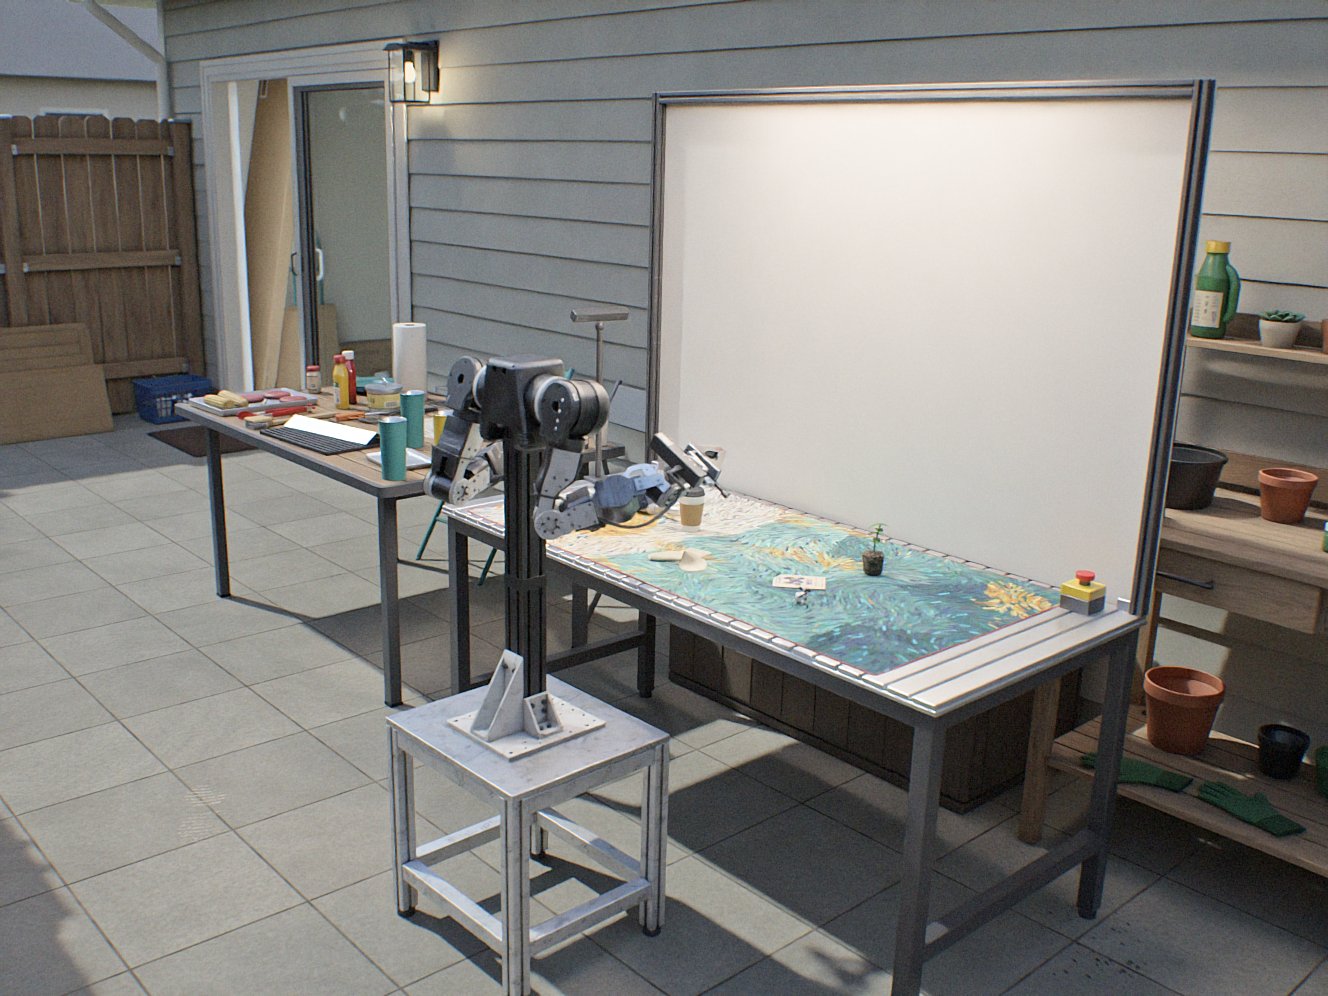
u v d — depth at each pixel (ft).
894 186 9.667
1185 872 9.835
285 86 25.606
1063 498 8.981
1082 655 8.178
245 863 9.660
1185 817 9.178
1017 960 8.703
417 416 12.929
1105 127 8.291
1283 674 10.355
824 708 11.621
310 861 9.718
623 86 15.216
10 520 18.283
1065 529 9.008
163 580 15.924
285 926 8.886
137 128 24.441
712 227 11.236
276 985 8.246
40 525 18.081
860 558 9.680
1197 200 7.866
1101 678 11.643
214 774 11.026
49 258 23.750
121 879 9.387
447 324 18.987
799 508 10.972
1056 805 10.851
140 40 24.594
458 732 8.482
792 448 10.923
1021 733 10.971
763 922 9.092
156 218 25.067
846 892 9.491
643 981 8.402
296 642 14.042
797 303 10.614
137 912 8.985
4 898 9.088
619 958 8.640
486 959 8.589
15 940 8.607
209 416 14.288
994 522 9.461
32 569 16.199
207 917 8.958
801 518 10.721
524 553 8.149
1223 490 10.225
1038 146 8.687
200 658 13.526
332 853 9.839
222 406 14.404
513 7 16.573
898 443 10.035
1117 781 8.946
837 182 10.082
